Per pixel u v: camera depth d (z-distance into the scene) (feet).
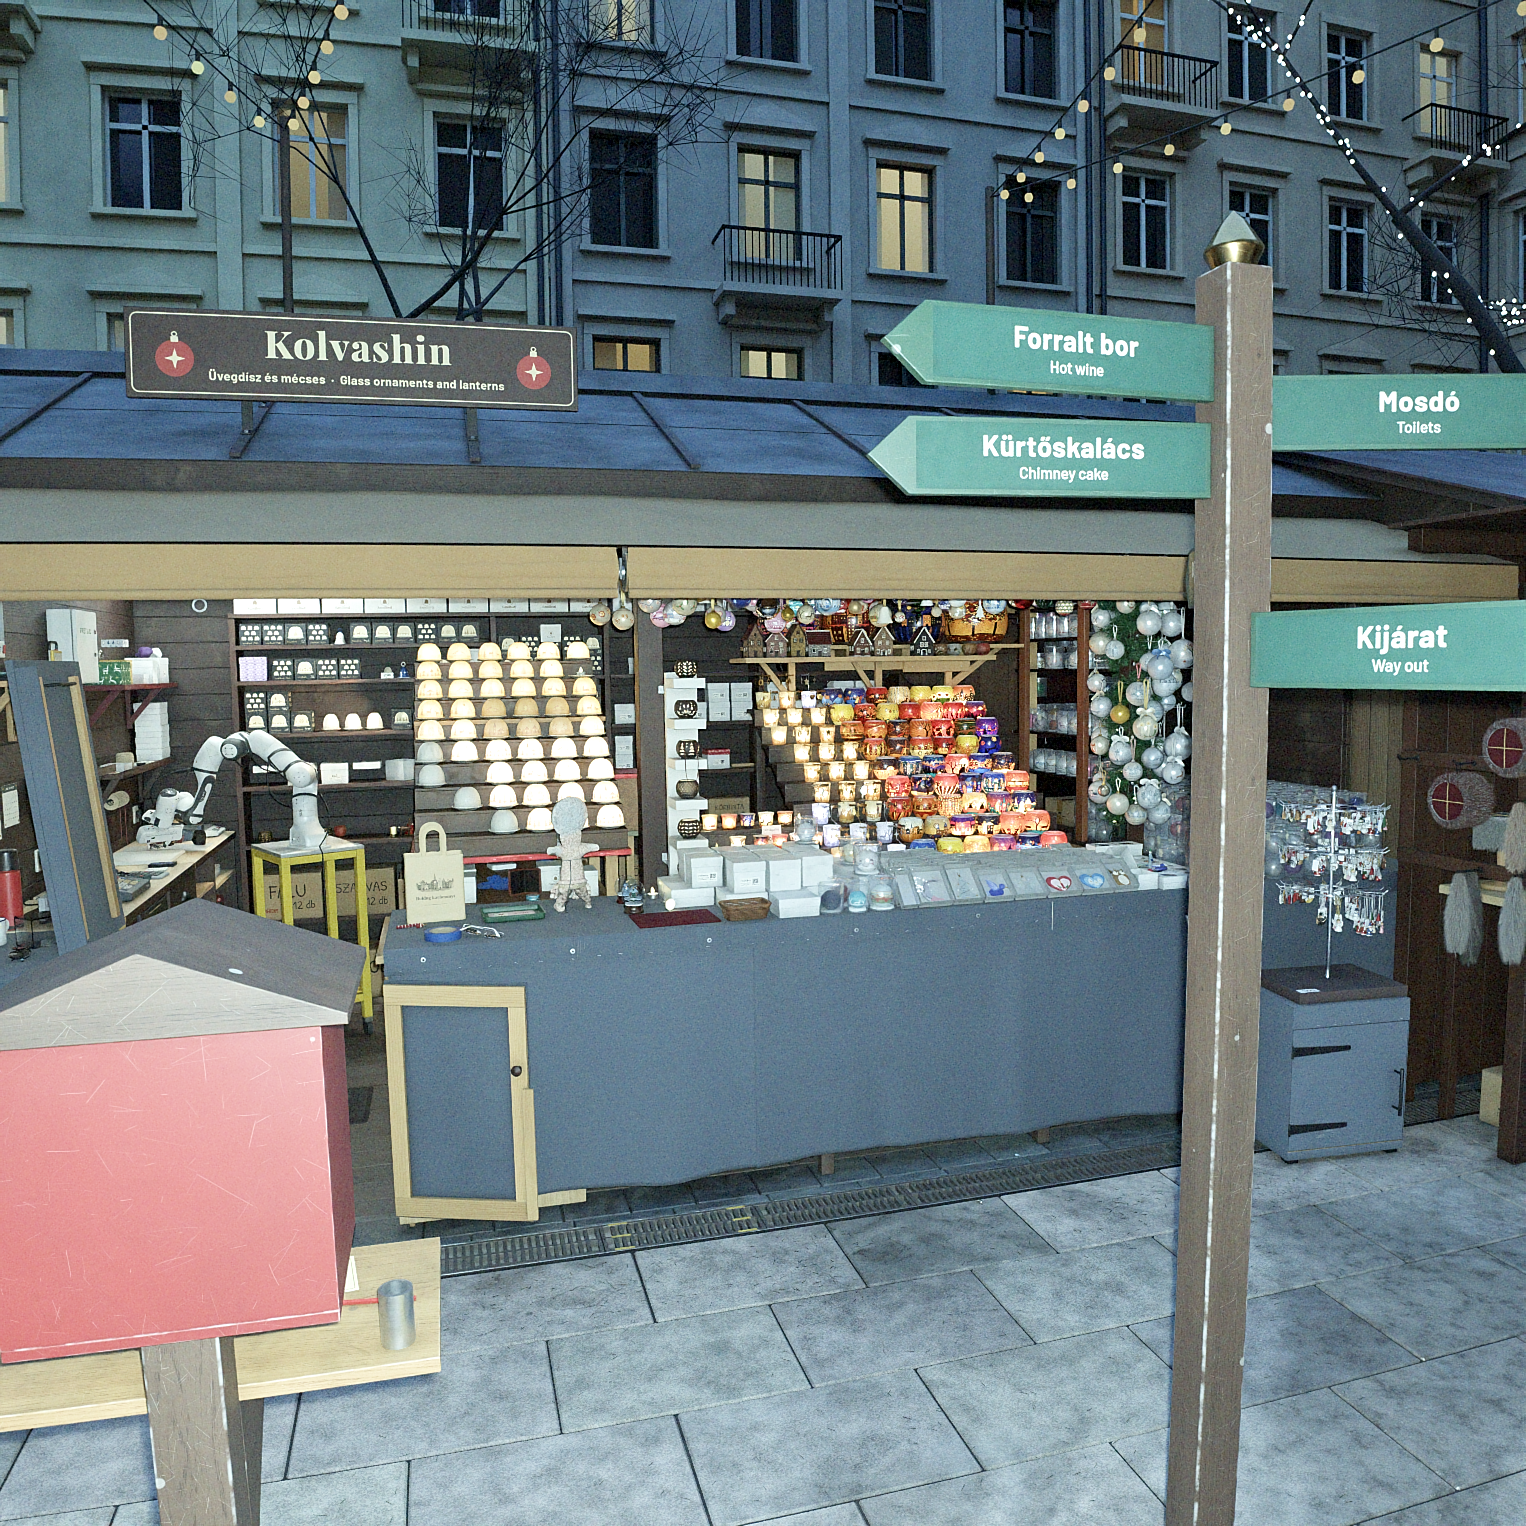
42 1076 3.666
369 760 20.091
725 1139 12.220
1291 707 17.012
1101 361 5.221
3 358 14.602
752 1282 10.395
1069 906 13.034
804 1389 8.825
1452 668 4.604
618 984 11.738
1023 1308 9.873
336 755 19.934
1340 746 16.076
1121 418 18.913
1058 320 5.146
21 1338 3.705
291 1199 3.913
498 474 12.464
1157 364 5.301
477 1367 9.113
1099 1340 9.362
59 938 10.228
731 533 11.482
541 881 14.416
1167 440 5.404
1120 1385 8.749
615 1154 11.881
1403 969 14.096
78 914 10.257
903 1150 13.229
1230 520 5.359
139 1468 7.845
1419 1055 14.394
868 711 17.298
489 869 16.207
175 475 11.613
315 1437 8.225
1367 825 12.339
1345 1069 12.549
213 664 19.271
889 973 12.540
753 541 11.140
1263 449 5.379
